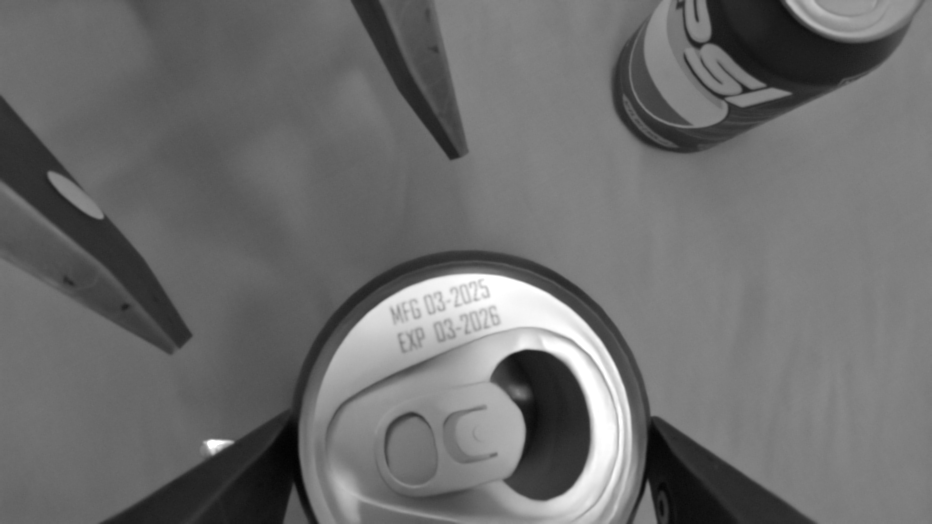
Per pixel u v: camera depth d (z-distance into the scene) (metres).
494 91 0.297
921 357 0.308
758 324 0.302
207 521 0.089
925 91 0.314
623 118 0.301
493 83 0.297
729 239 0.303
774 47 0.191
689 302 0.300
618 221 0.299
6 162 0.094
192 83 0.286
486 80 0.297
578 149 0.299
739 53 0.199
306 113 0.290
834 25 0.184
